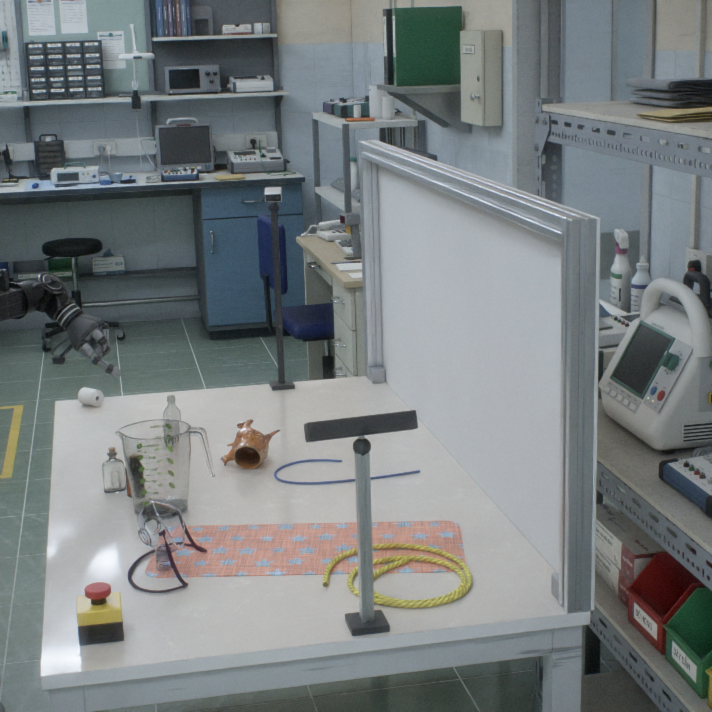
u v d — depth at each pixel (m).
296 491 2.678
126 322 8.003
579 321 1.986
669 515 2.220
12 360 7.146
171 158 7.518
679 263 3.650
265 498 2.644
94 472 2.831
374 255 3.434
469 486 2.677
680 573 2.511
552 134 2.645
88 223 7.838
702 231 3.495
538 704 3.009
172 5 7.445
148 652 1.999
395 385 3.372
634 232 5.069
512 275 2.359
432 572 2.261
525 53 4.865
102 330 3.024
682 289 2.515
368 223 3.411
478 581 2.219
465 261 2.650
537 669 3.002
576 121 2.506
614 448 2.565
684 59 3.521
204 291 7.491
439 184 2.645
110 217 7.855
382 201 3.356
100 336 2.995
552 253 2.144
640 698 2.946
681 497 2.291
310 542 2.405
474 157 5.538
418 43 5.503
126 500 2.656
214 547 2.395
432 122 6.175
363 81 7.650
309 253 5.864
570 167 4.950
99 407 3.325
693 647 2.357
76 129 7.699
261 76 7.714
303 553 2.355
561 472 2.063
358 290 5.122
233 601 2.170
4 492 5.071
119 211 7.857
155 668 1.968
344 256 5.648
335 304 5.479
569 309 1.972
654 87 2.509
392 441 2.982
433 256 2.896
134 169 7.818
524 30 4.844
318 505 2.596
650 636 2.414
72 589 2.235
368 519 2.014
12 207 7.730
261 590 2.210
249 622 2.091
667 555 2.495
